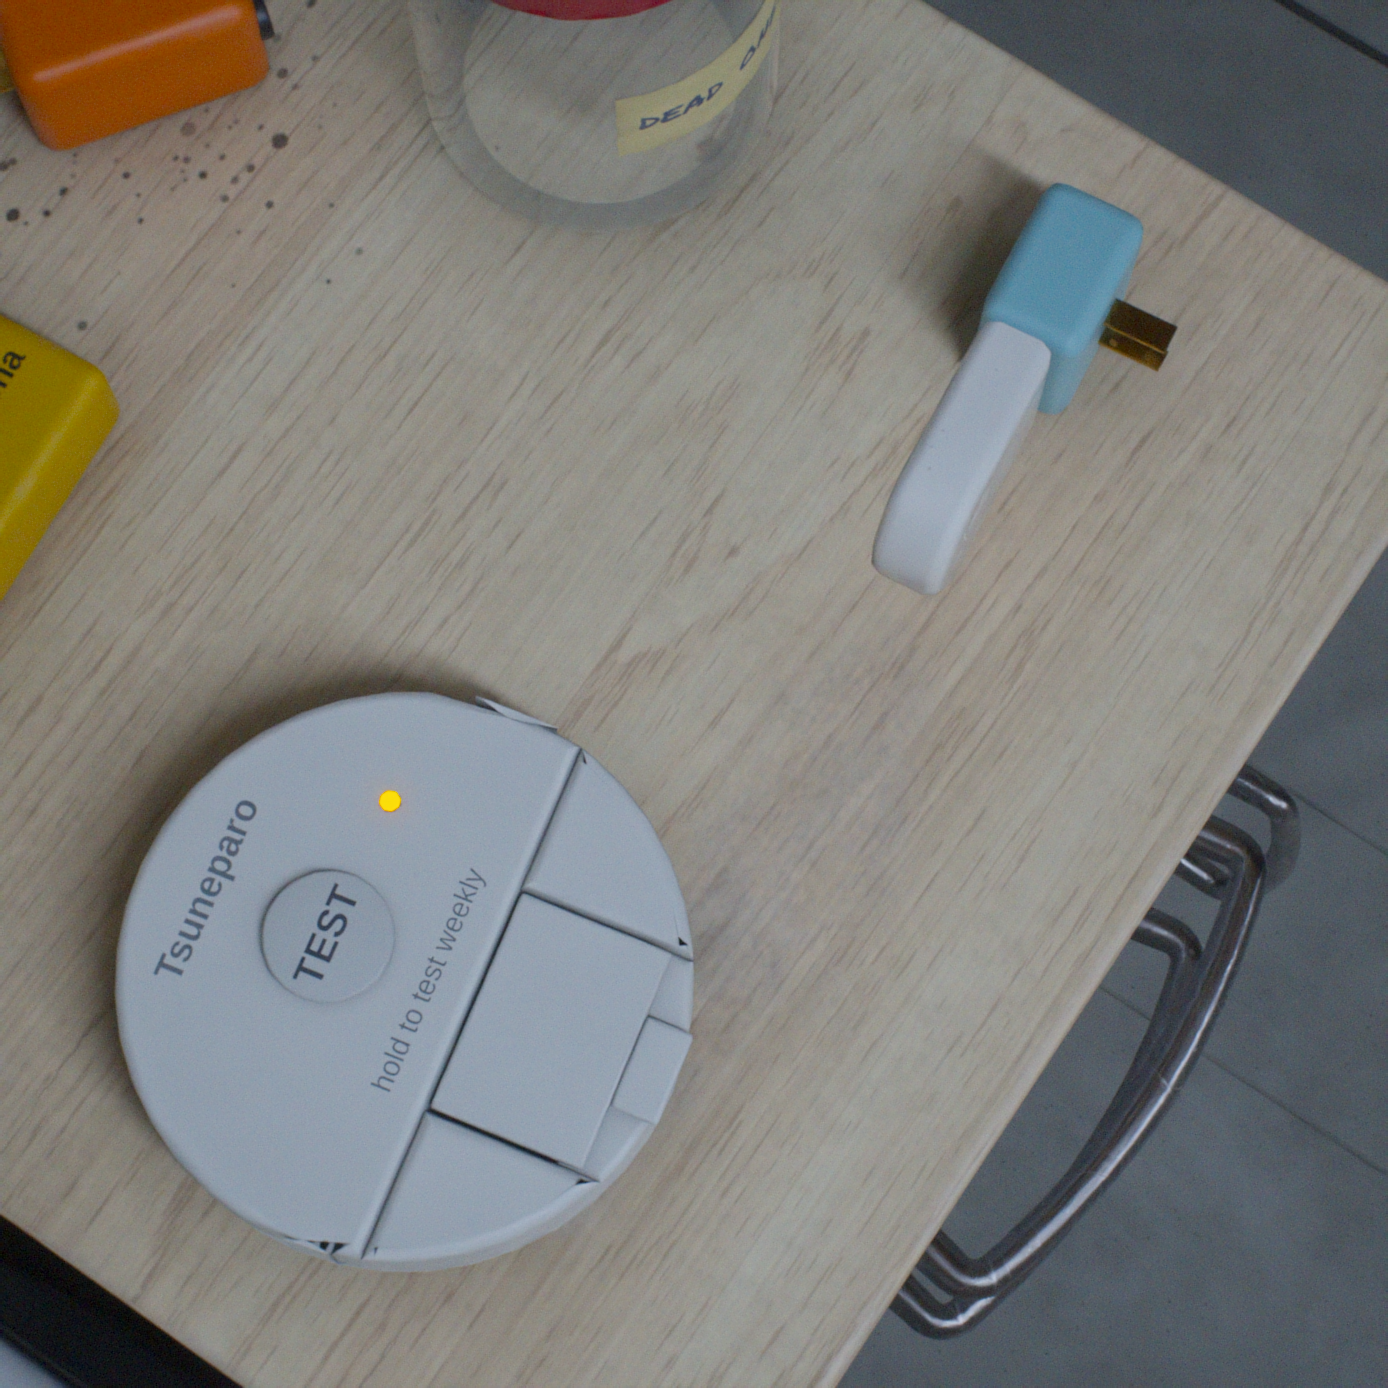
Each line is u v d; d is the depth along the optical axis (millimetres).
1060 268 798
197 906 761
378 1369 772
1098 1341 1656
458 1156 745
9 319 815
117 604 824
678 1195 783
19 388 808
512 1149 746
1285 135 1835
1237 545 825
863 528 828
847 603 822
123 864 806
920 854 805
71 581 826
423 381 839
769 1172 784
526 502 830
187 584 825
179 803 810
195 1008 754
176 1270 779
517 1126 747
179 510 830
